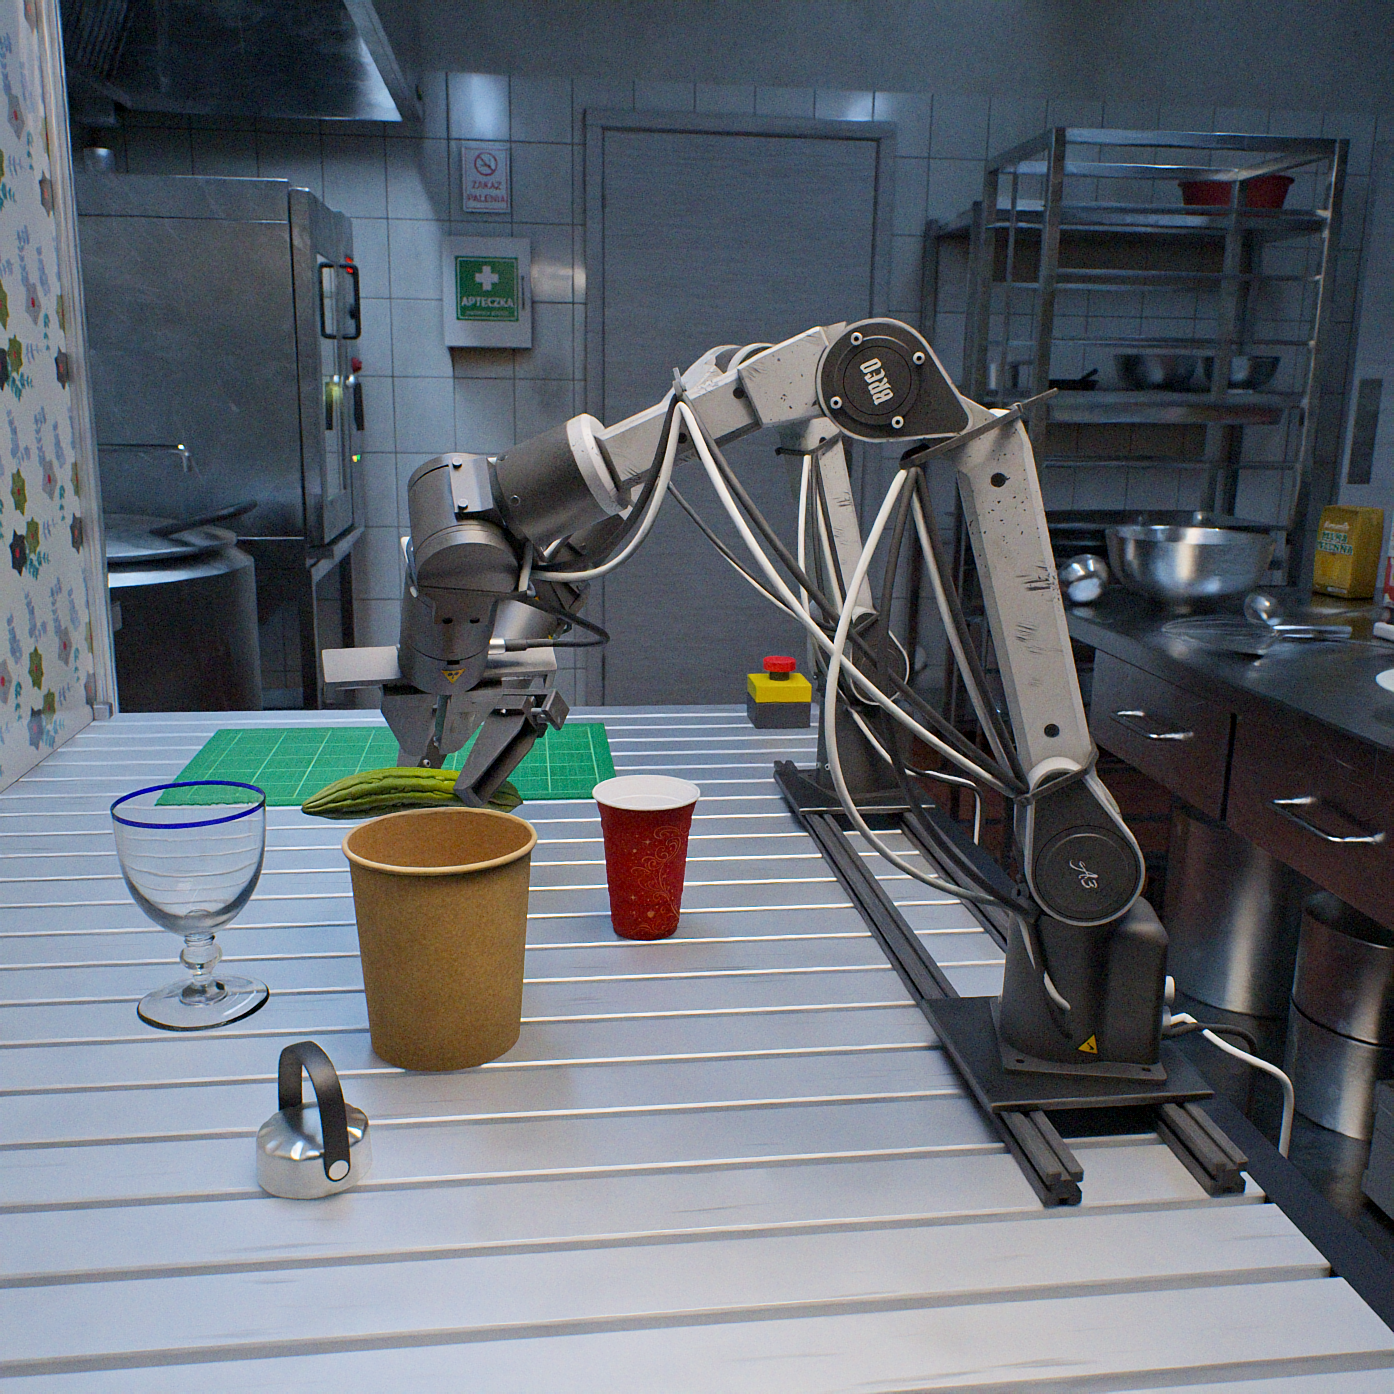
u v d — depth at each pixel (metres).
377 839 0.845
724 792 1.362
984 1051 0.781
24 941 0.974
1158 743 1.953
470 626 0.809
